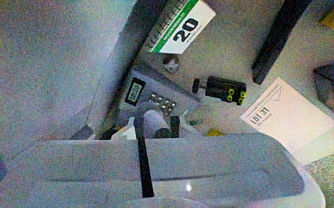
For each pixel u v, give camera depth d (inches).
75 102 12.60
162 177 3.50
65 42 7.28
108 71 14.39
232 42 13.54
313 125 14.32
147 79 15.57
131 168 3.69
